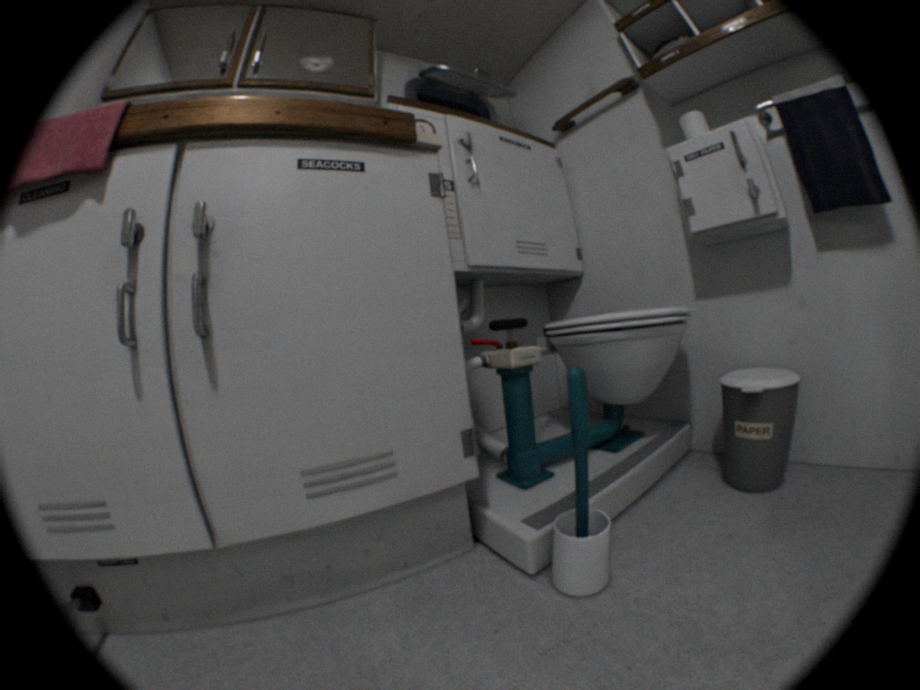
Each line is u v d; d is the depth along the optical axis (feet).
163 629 0.915
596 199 3.522
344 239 1.435
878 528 0.701
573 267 3.742
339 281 1.421
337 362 1.404
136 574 0.922
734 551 1.280
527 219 3.386
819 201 1.328
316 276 1.365
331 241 1.403
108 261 0.846
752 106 1.671
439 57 3.599
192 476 1.069
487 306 3.944
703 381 2.717
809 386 1.769
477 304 3.459
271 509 1.196
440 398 1.664
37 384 0.630
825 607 0.566
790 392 1.583
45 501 0.576
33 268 0.607
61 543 0.580
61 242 0.693
